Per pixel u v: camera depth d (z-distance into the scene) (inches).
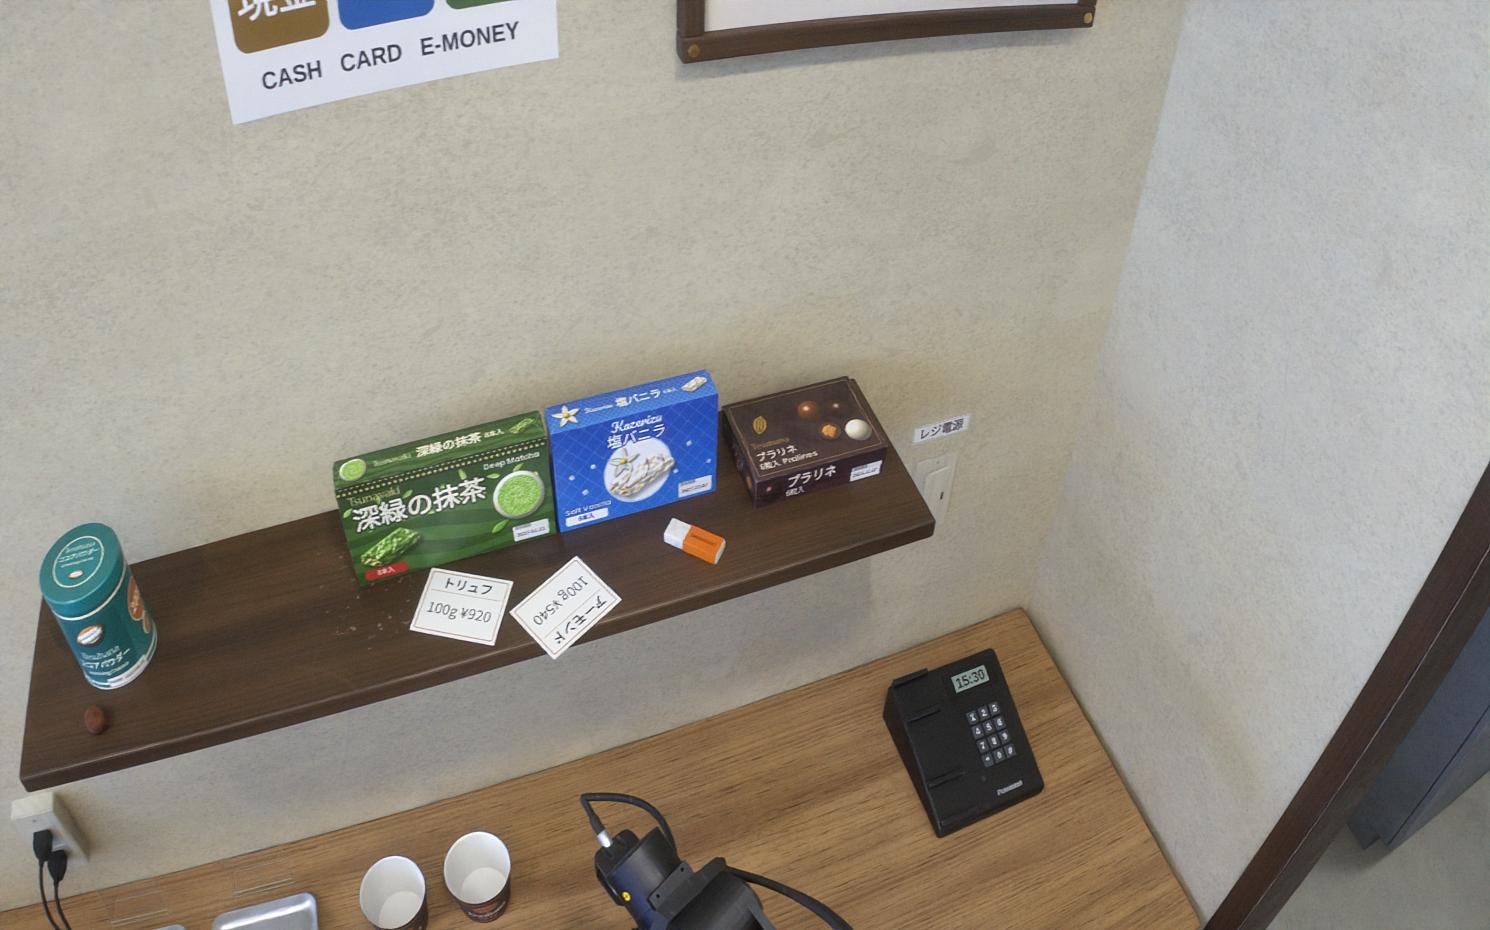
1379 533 37.62
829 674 62.33
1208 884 51.84
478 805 54.90
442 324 38.31
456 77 33.00
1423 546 35.39
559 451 38.53
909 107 40.86
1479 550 32.38
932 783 55.52
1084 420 57.41
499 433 37.80
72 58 26.84
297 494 39.92
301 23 29.69
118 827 46.45
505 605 38.32
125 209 30.38
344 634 36.90
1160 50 43.97
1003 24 38.99
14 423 32.51
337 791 51.33
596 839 54.16
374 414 39.33
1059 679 62.82
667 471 41.32
